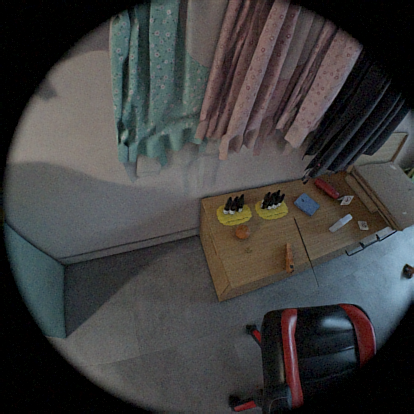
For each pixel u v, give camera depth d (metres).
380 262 1.268
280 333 0.587
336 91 0.437
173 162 0.612
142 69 0.333
